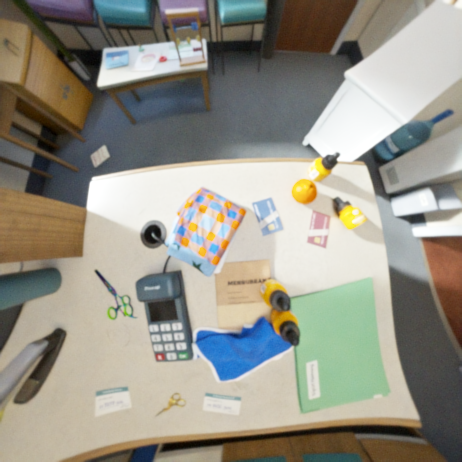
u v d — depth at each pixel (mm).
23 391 230
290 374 248
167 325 231
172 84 1289
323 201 307
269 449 687
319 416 233
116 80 786
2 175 898
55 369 243
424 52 570
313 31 1251
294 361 253
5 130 713
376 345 247
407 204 946
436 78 544
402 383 243
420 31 591
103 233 292
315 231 296
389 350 253
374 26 1199
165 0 869
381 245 292
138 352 253
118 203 303
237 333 257
